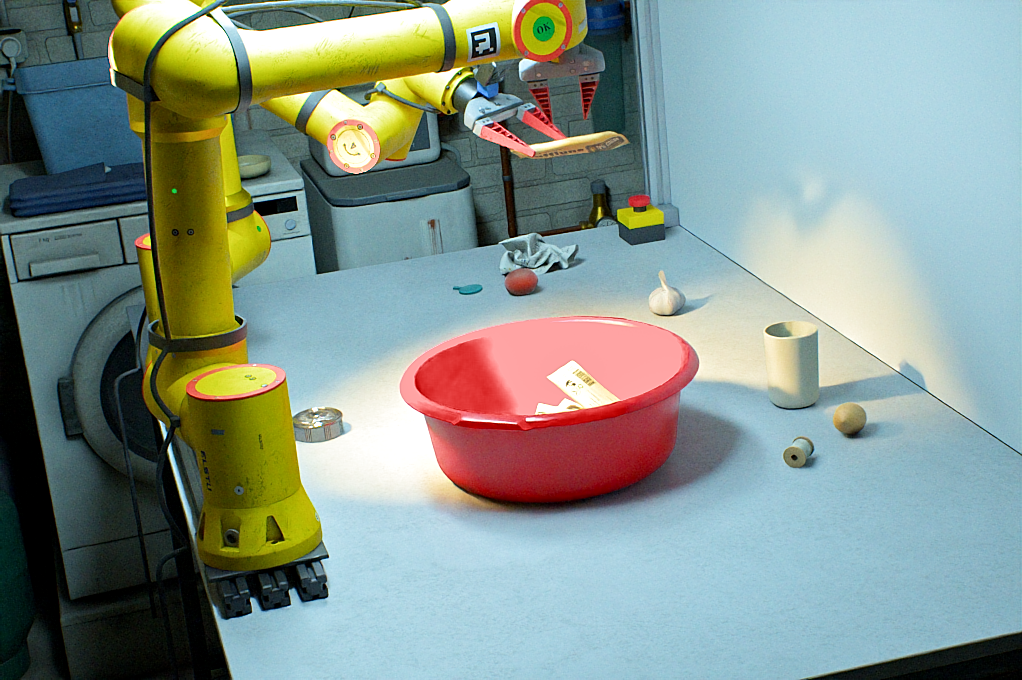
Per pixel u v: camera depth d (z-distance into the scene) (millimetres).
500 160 4636
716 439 2554
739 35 3095
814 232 2937
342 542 2353
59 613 4321
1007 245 2355
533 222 4704
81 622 3931
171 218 2243
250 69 2091
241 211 2946
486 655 2044
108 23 4284
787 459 2440
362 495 2485
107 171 3837
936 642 1986
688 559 2218
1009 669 2017
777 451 2497
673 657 2003
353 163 2677
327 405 2817
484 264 3435
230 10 2166
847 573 2149
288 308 3292
